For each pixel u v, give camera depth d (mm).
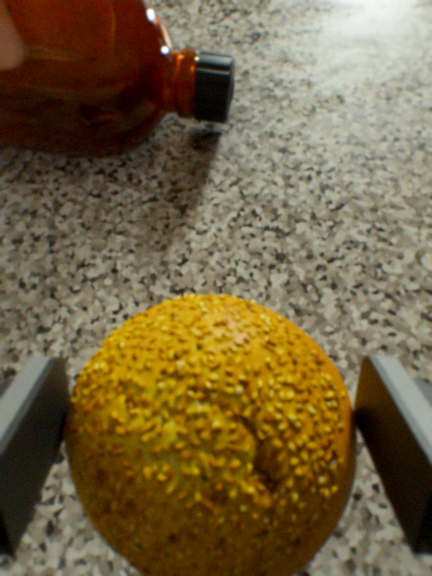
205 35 260
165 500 86
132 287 196
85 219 212
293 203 210
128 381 93
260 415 91
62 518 160
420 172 214
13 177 224
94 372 100
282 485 91
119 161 225
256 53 252
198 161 223
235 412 90
